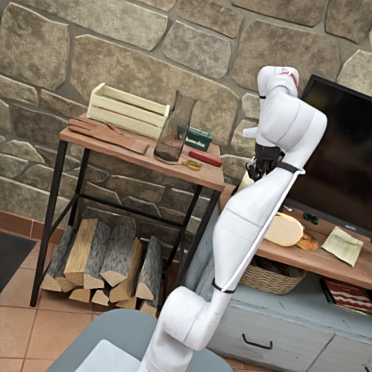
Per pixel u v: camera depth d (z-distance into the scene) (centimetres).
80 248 130.7
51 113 134.2
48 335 119.3
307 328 121.4
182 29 118.3
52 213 108.2
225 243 62.4
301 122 60.2
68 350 85.1
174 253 155.9
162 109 126.7
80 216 155.3
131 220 155.2
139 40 120.2
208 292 117.4
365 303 138.7
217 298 62.9
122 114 116.7
